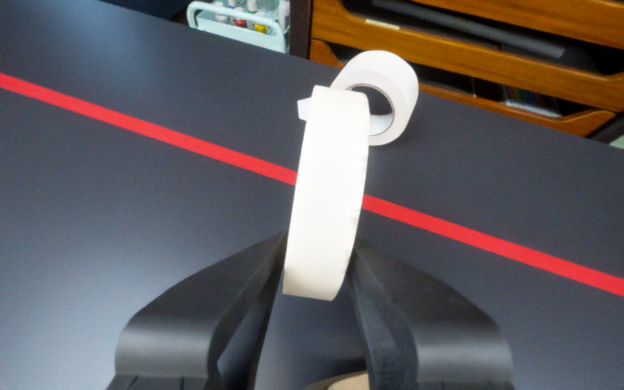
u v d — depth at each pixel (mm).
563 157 338
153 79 346
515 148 339
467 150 329
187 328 52
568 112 626
